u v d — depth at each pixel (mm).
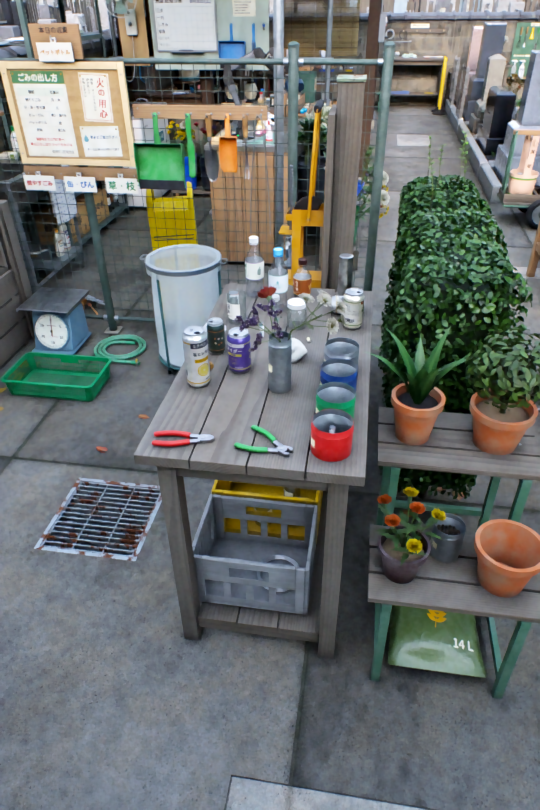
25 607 1996
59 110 2885
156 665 1819
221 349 1774
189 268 3302
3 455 2654
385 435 1745
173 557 1664
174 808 1500
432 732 1647
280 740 1633
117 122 2876
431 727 1658
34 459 2631
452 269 1725
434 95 10122
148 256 2996
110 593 2039
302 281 2064
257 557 1988
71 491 2458
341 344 1709
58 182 3850
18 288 3350
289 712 1696
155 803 1509
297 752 1607
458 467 1625
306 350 1733
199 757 1599
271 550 2012
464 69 8337
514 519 1688
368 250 3067
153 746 1624
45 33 2695
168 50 5500
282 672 1796
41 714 1699
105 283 3420
